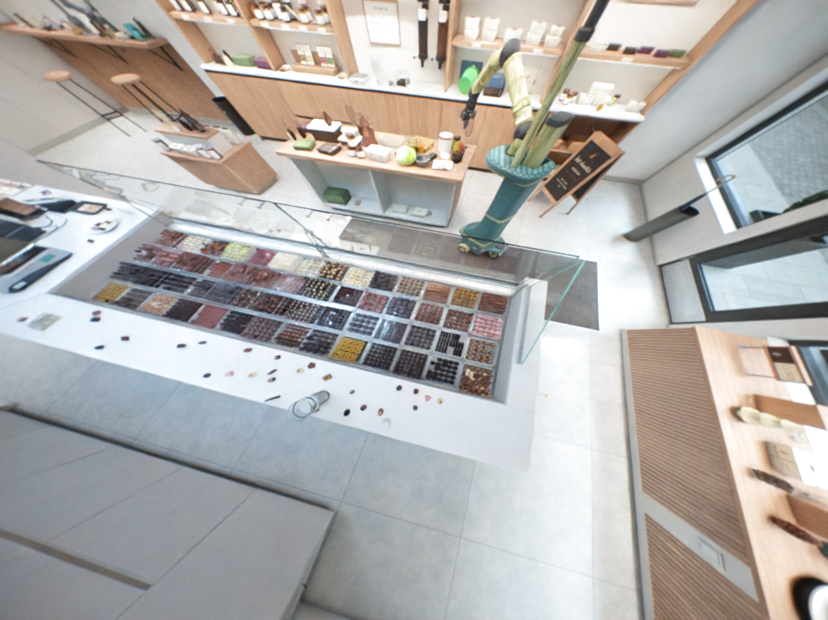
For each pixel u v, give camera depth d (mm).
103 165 2660
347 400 758
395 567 1126
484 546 1167
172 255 1113
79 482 1026
